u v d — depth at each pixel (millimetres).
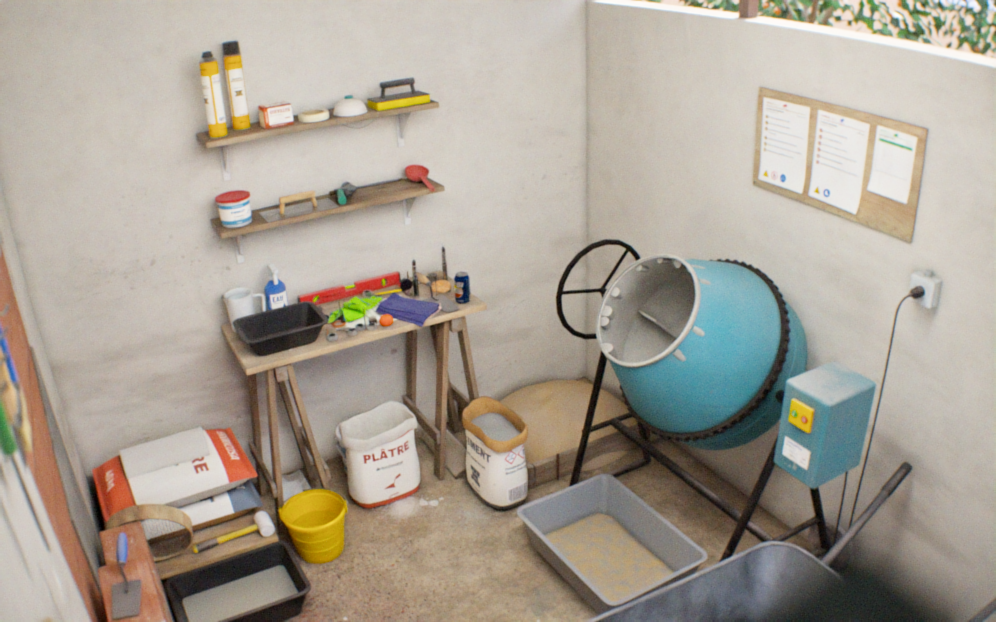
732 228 3095
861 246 2566
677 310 3146
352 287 3519
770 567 2300
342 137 3241
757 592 2289
